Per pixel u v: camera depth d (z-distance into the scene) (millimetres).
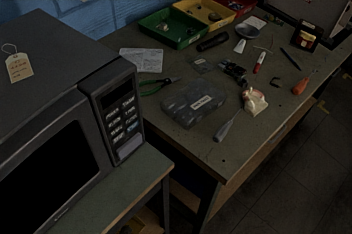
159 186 754
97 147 509
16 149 343
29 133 354
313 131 1793
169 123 663
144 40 765
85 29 678
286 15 928
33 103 370
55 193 554
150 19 774
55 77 393
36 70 394
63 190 550
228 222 1467
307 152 1715
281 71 801
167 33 787
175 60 747
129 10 746
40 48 413
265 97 745
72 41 428
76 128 437
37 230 521
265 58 813
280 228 1502
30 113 364
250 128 695
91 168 576
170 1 846
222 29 840
